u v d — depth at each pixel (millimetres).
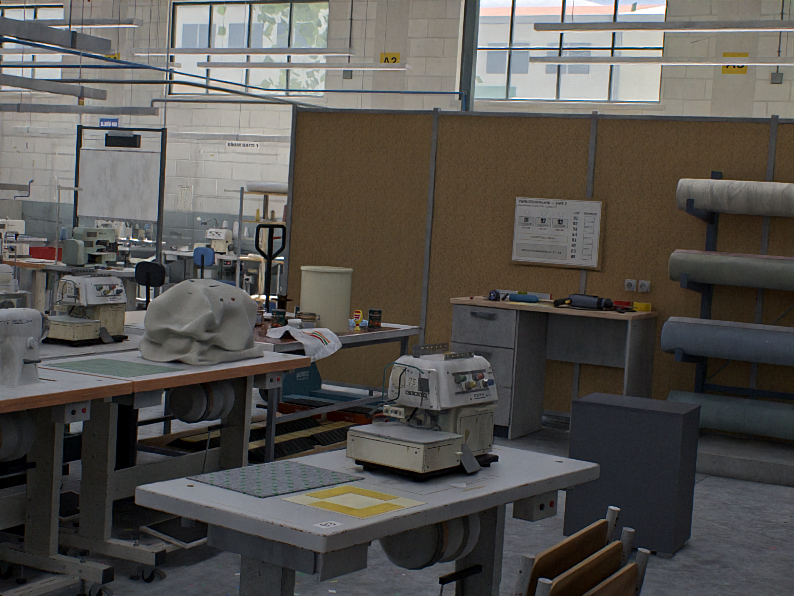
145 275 10368
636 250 8371
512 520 6053
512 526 5937
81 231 10722
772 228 7973
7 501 4529
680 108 12646
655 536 5559
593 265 8478
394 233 9174
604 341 8444
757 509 6611
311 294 6332
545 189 8643
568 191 8569
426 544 3284
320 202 9443
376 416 6786
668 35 12675
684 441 5551
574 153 8541
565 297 8605
